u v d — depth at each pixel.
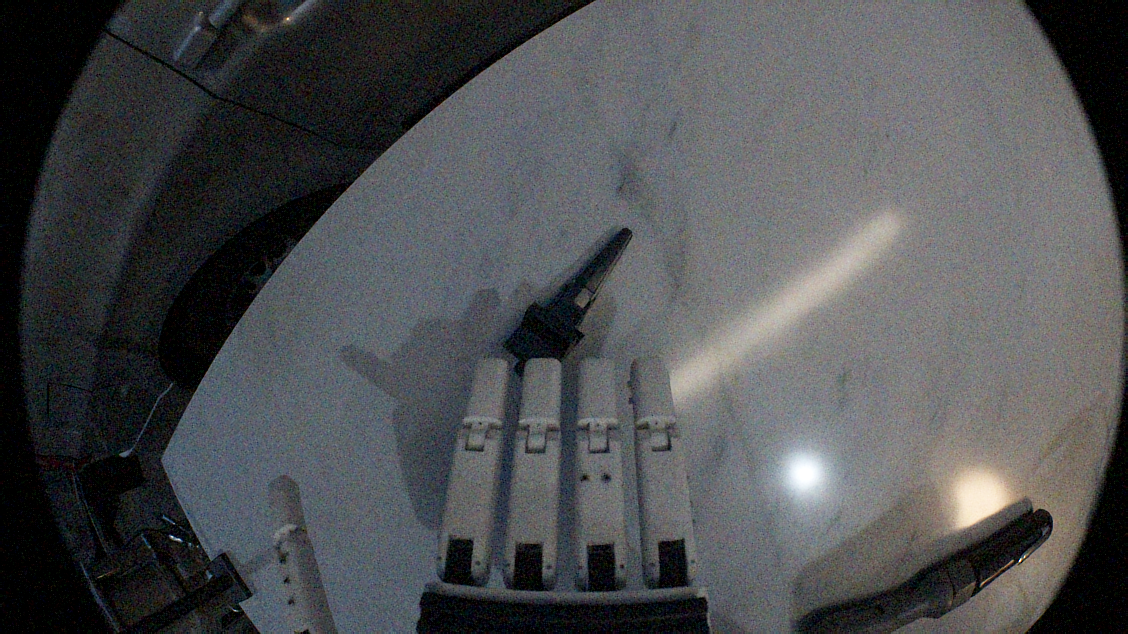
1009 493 0.175
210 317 0.551
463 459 0.132
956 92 0.175
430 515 0.254
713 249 0.217
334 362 0.262
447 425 0.248
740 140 0.211
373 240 0.253
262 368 0.278
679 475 0.126
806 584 0.211
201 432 0.306
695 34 0.211
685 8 0.211
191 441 0.312
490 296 0.240
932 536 0.192
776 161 0.208
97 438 0.426
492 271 0.239
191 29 0.152
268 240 0.521
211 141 0.273
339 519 0.270
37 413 0.241
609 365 0.161
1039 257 0.166
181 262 0.357
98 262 0.241
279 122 0.331
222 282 0.507
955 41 0.169
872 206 0.198
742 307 0.216
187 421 0.311
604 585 0.103
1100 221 0.137
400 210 0.248
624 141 0.223
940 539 0.190
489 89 0.236
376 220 0.252
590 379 0.156
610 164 0.225
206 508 0.316
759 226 0.212
